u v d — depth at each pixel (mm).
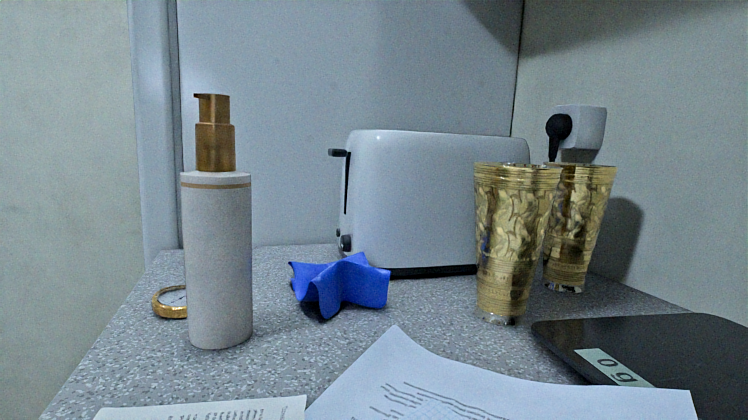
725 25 432
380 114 683
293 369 308
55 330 1232
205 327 325
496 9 711
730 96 428
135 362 306
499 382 302
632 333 357
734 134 424
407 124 702
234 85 603
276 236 669
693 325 381
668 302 485
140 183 592
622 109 546
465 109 731
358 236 516
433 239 518
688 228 468
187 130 595
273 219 661
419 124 709
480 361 332
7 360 1209
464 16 695
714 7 442
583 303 468
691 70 463
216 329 326
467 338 371
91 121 1153
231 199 312
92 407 256
